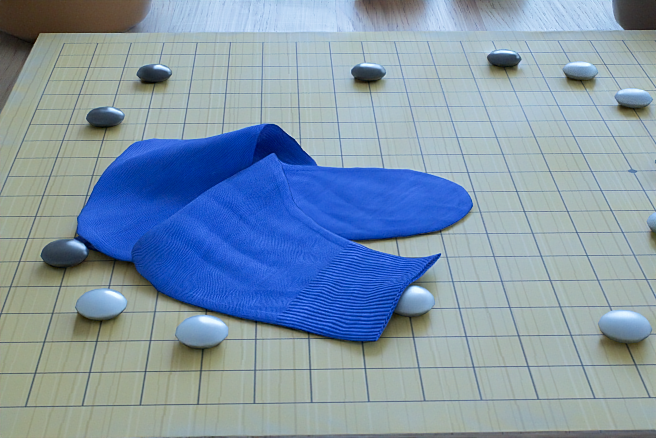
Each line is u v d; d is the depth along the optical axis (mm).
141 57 837
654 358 529
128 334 542
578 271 592
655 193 665
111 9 924
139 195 647
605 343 539
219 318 554
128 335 542
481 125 742
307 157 689
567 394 506
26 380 512
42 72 812
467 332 545
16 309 560
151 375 516
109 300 551
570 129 738
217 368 520
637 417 493
